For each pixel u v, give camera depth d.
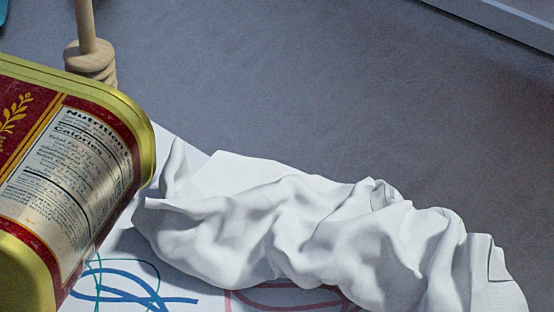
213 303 0.572
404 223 0.570
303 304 0.572
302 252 0.560
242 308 0.570
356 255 0.556
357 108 0.646
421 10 0.691
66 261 0.540
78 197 0.544
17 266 0.522
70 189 0.542
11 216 0.527
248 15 0.686
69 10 0.686
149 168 0.589
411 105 0.648
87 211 0.547
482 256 0.551
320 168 0.621
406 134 0.636
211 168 0.595
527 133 0.638
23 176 0.539
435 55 0.670
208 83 0.655
